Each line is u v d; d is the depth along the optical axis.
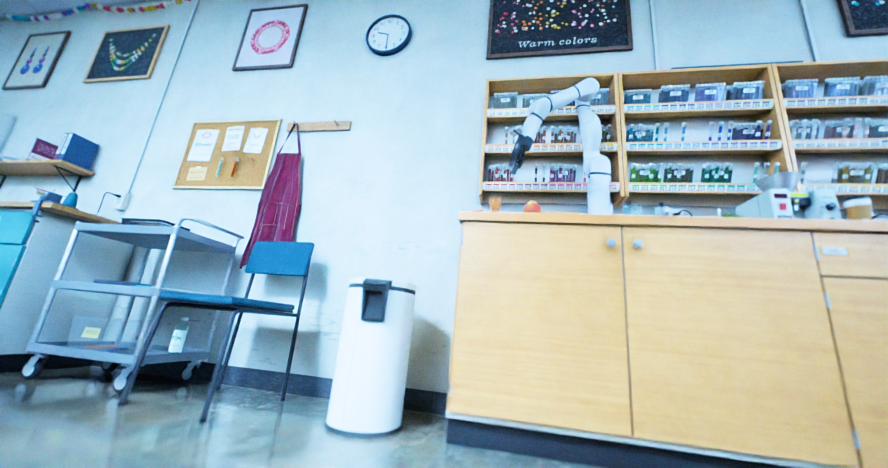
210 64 2.660
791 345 1.094
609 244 1.250
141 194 2.409
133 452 0.939
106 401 1.384
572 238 1.311
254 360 1.915
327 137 2.261
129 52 2.852
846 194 1.516
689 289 1.191
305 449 1.071
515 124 2.024
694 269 1.206
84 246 2.016
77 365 2.008
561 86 1.972
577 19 2.155
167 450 0.971
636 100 1.851
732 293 1.164
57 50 3.028
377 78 2.327
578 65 2.079
